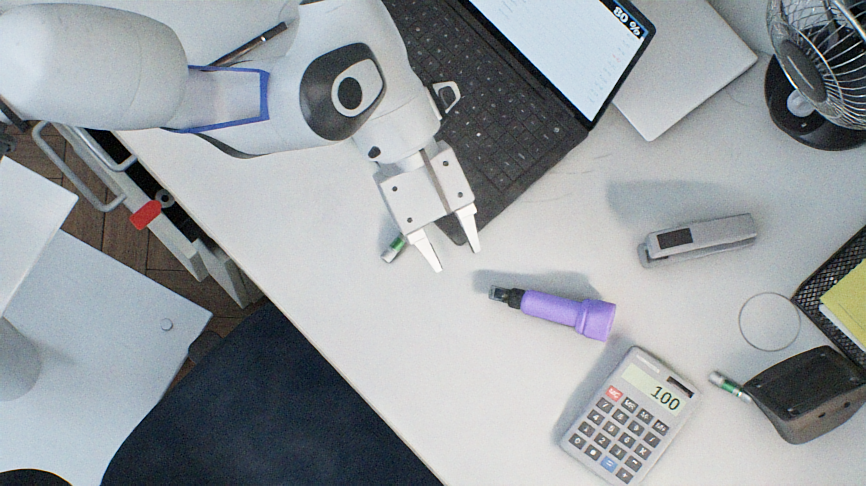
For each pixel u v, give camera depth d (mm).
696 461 2253
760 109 2357
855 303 2293
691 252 2305
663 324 2292
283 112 1940
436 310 2296
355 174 2337
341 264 2310
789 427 2185
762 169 2339
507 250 2314
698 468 2251
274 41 2378
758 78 2367
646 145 2346
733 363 2281
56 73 1695
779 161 2341
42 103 1710
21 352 2876
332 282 2305
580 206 2327
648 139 2326
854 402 2204
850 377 2216
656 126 2329
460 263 2310
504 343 2287
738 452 2256
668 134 2349
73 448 2978
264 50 2375
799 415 2182
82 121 1751
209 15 2386
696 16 2356
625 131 2350
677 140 2348
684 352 2284
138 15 1781
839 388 2204
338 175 2337
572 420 2265
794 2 2391
